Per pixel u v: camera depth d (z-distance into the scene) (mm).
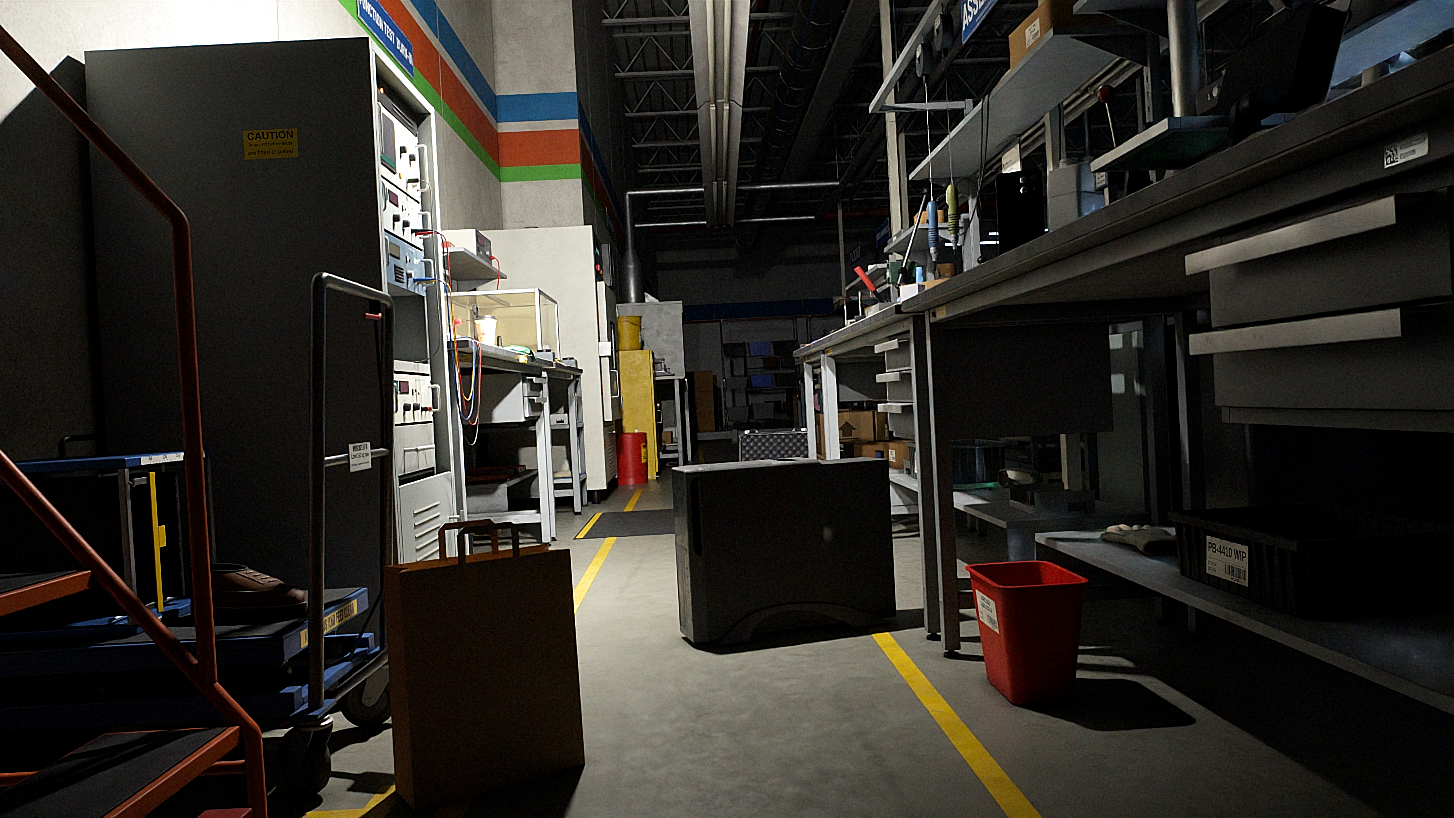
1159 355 2611
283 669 1919
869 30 13245
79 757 1300
